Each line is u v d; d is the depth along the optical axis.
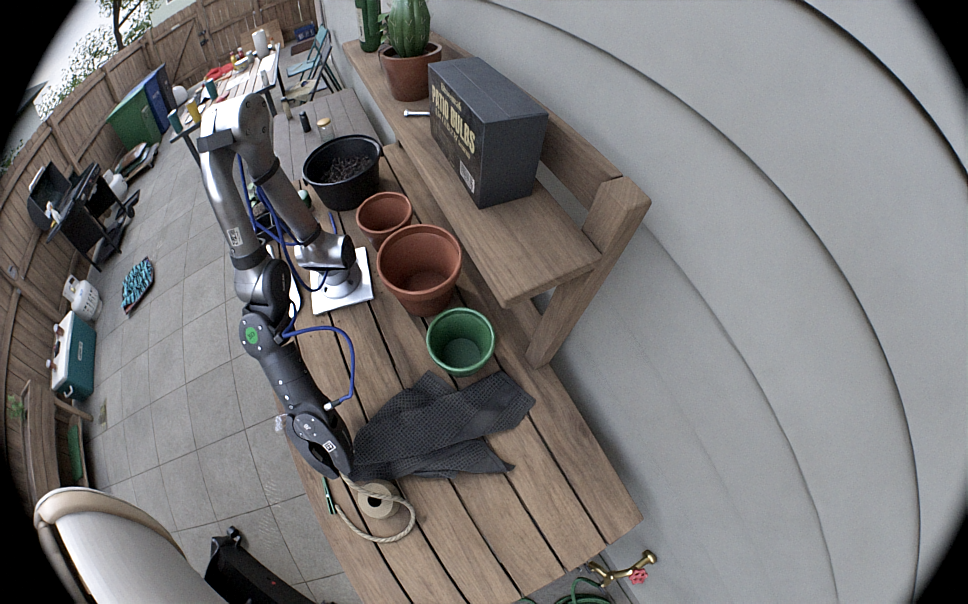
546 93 0.398
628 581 0.914
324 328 0.416
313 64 2.147
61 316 0.911
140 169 2.039
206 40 2.767
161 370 1.268
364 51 0.534
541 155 0.355
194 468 1.066
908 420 0.093
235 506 1.035
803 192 0.166
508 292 0.276
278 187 0.380
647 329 0.425
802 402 0.218
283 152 1.340
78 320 0.997
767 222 0.216
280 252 0.736
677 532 0.510
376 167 0.762
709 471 0.389
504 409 0.593
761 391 0.276
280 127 1.460
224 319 1.487
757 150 0.190
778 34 0.117
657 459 0.503
